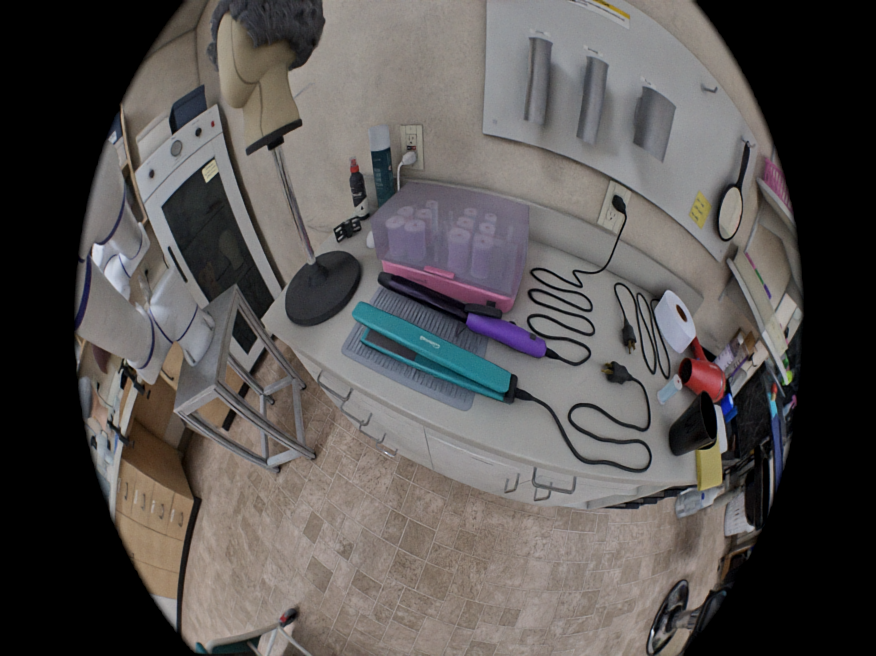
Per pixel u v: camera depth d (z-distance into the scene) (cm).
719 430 20.5
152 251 44.0
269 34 9.1
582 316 39.9
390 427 58.1
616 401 29.5
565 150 37.4
